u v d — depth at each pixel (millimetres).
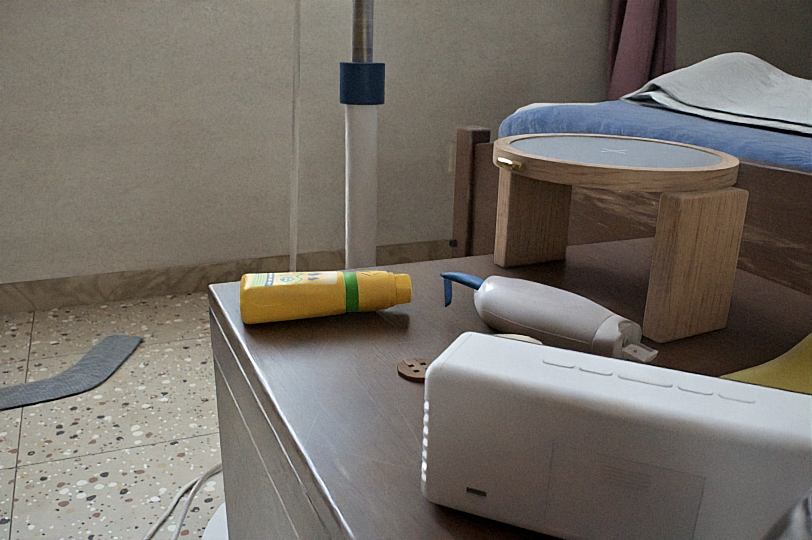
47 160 1552
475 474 256
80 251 1642
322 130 1790
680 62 2177
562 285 520
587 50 2029
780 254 603
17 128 1507
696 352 413
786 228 595
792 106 904
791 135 774
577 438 235
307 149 1790
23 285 1600
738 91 984
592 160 433
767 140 692
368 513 266
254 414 391
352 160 737
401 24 1786
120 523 928
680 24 2133
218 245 1773
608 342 379
